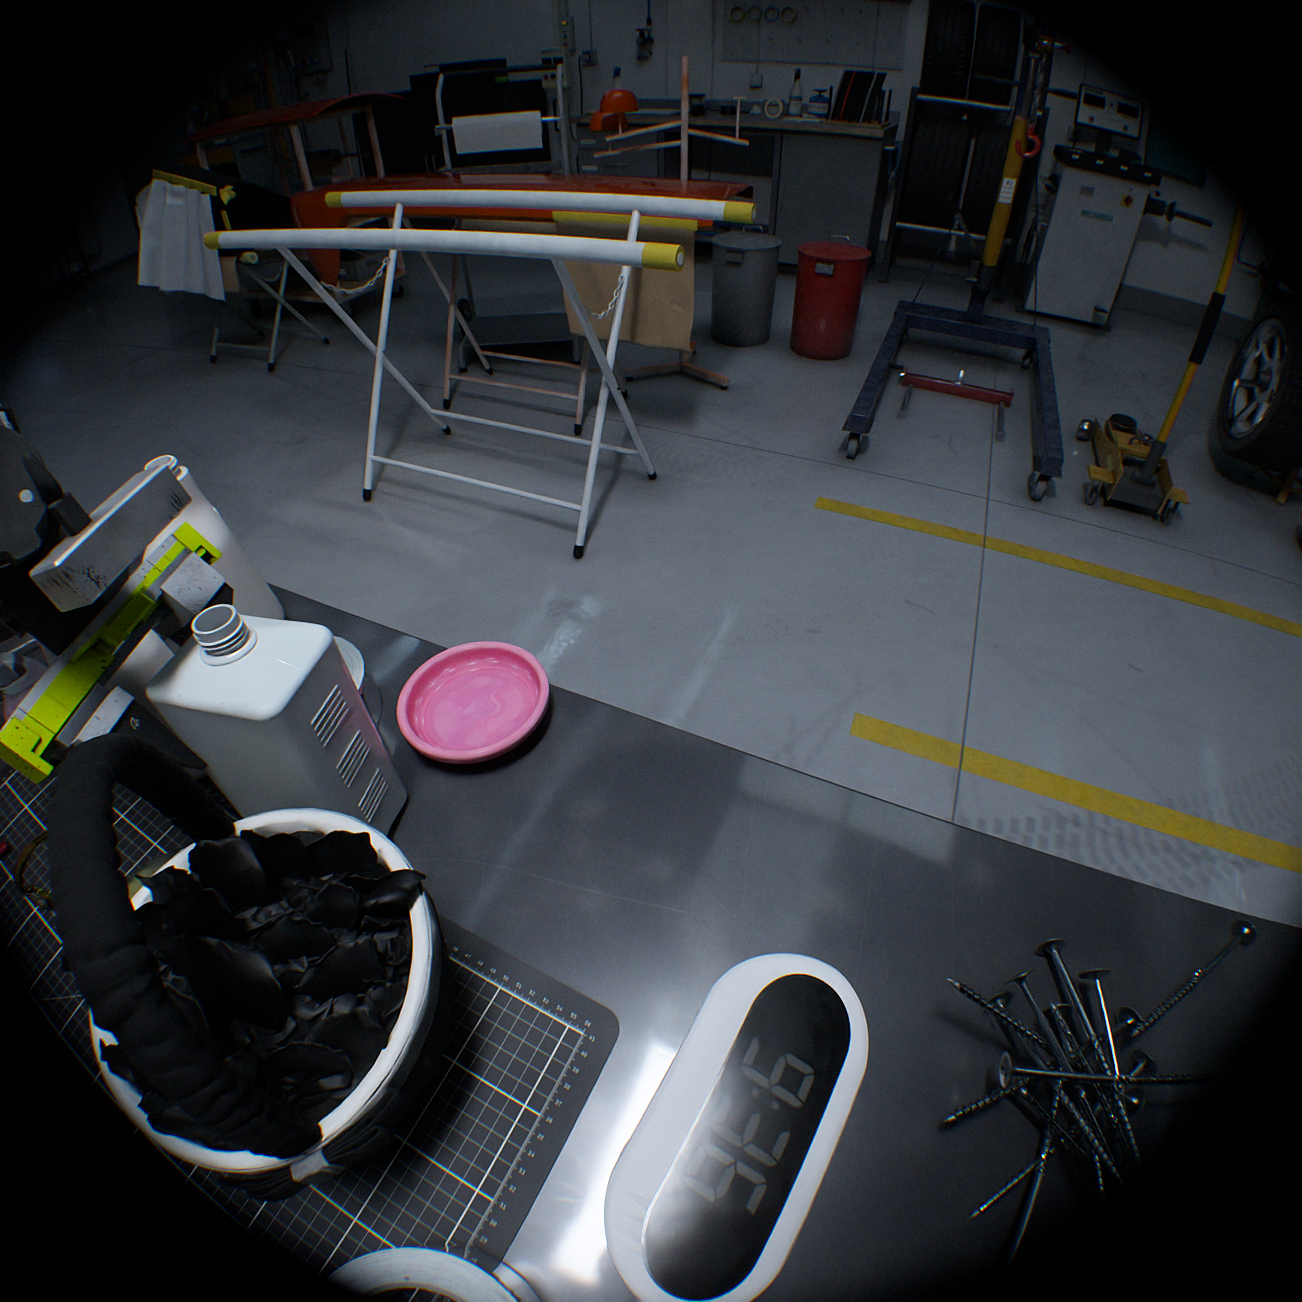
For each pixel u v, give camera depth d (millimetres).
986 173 3199
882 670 1585
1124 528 2018
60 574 247
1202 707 1476
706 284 3861
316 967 254
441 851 450
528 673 549
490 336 2965
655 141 3731
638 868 441
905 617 1720
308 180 2944
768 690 1543
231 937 271
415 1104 333
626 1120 332
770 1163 280
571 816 470
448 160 2670
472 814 471
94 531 264
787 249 3878
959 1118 303
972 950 394
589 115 3788
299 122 2761
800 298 2857
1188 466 2330
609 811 472
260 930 261
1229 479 2271
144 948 174
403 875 300
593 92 4238
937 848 447
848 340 2946
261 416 2685
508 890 430
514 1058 353
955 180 3285
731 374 2865
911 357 3024
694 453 2358
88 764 205
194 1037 177
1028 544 1952
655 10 3715
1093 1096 325
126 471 2398
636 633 1688
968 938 400
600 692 1545
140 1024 165
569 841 455
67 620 301
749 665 1602
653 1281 243
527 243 1293
